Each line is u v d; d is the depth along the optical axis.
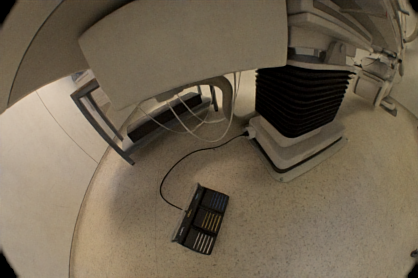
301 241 0.283
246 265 0.278
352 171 0.387
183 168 0.715
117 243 0.366
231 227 0.413
